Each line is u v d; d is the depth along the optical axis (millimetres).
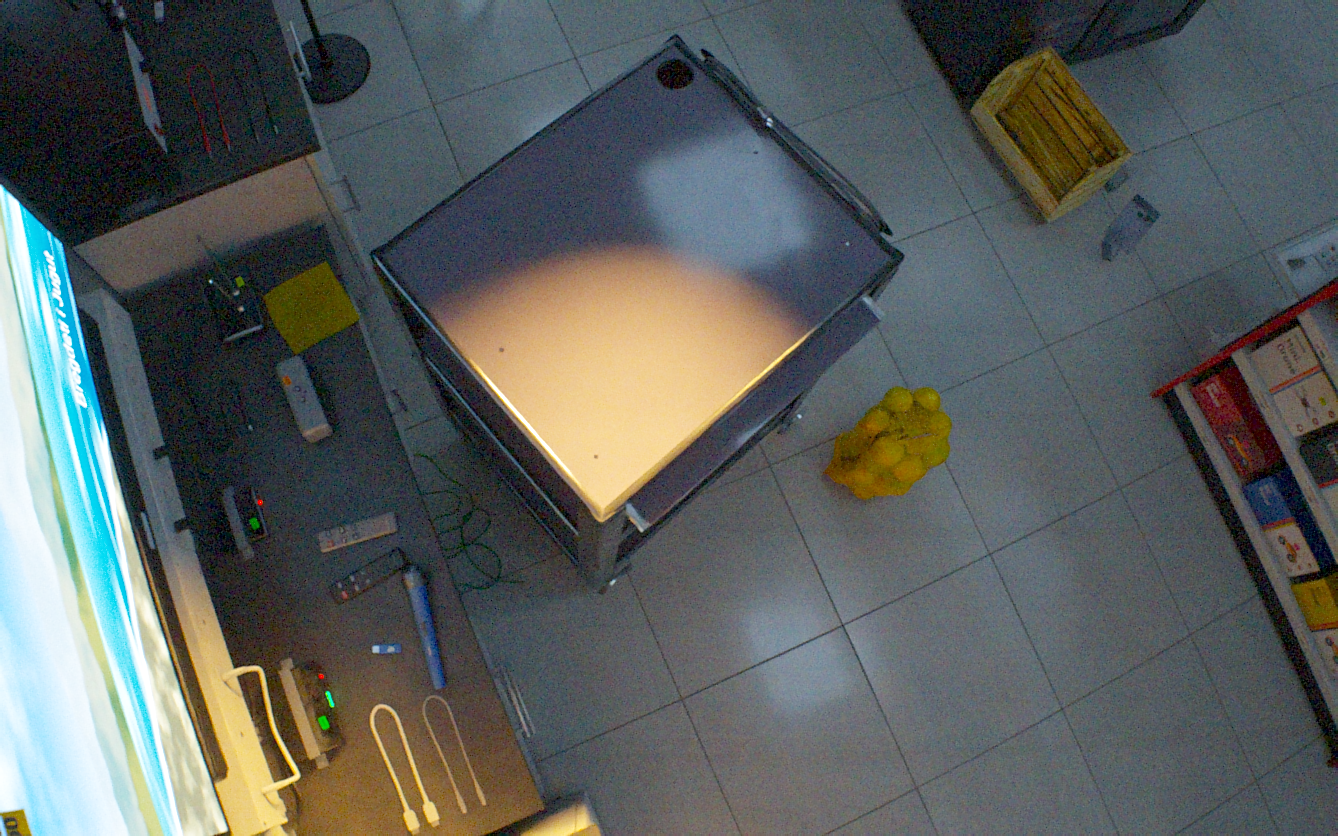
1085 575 2560
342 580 1860
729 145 1631
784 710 2406
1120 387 2723
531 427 1470
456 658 1852
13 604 920
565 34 2903
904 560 2535
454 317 1510
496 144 2779
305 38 2837
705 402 1503
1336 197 2994
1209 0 3186
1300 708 2499
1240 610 2566
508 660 2389
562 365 1502
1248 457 2457
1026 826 2365
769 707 2405
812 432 2612
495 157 2767
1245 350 2321
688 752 2361
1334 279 1996
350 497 1921
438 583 1889
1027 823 2367
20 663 889
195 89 1871
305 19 2856
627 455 1471
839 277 1579
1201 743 2454
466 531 2469
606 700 2381
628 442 1477
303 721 1759
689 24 2947
